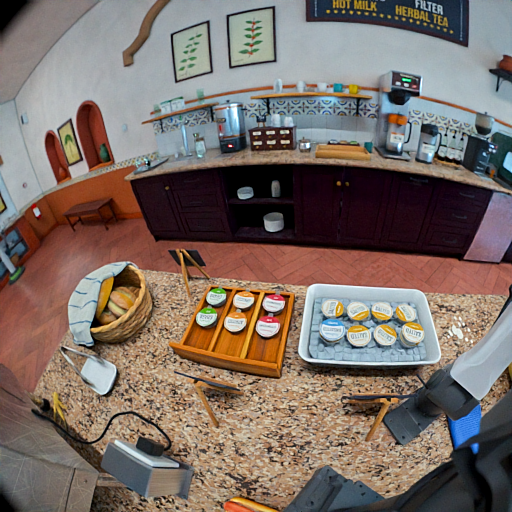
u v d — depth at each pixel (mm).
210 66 1511
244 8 1095
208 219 2048
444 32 1008
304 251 2162
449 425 286
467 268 1932
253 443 295
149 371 380
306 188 1737
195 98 1760
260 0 1038
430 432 288
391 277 1871
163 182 1795
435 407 277
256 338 451
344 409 344
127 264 544
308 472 257
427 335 406
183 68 1508
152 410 315
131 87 1572
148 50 1288
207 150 2080
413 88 1196
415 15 968
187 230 2167
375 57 1375
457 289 1726
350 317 448
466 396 217
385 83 1324
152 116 1858
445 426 290
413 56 1287
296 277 1895
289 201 1900
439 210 1679
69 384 299
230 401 353
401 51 1281
